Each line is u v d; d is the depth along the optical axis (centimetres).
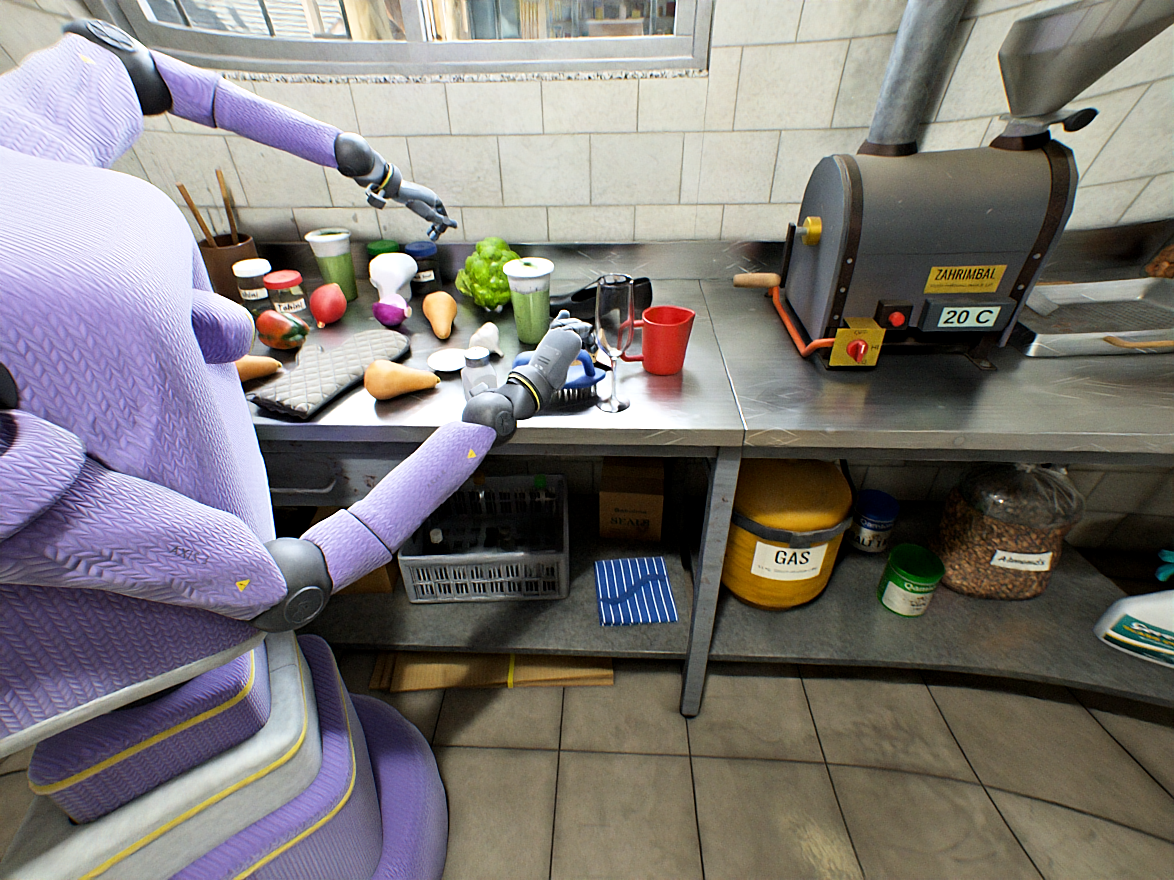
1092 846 129.7
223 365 79.4
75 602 52.3
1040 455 96.7
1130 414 93.4
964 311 99.7
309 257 146.5
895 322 100.2
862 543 158.6
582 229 140.3
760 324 122.7
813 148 128.1
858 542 159.2
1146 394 97.6
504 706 148.5
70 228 48.7
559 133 129.2
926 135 125.9
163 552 47.3
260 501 68.3
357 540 62.6
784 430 92.3
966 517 140.4
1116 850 130.0
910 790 132.2
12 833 137.6
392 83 125.5
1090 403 96.0
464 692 151.9
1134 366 104.6
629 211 137.5
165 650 58.5
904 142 99.3
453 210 139.5
